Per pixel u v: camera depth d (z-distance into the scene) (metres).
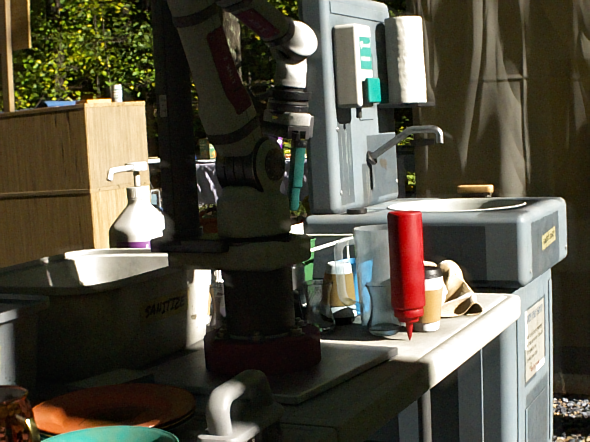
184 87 1.447
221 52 1.354
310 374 1.428
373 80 2.383
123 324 1.515
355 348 1.575
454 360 1.632
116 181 4.119
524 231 2.219
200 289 1.716
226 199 1.439
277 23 1.470
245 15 1.432
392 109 2.730
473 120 3.861
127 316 1.521
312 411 1.294
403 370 1.478
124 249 1.873
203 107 1.383
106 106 4.036
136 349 1.554
